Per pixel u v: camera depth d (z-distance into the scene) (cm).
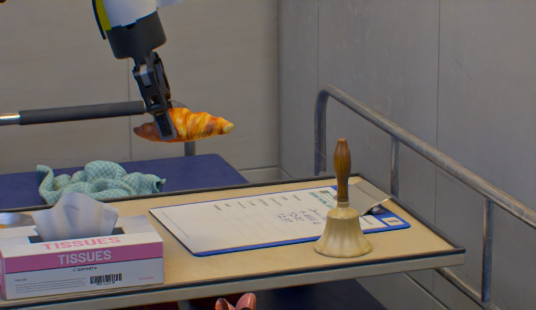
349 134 314.7
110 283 208.9
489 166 254.8
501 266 254.1
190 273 214.6
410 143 245.2
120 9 210.2
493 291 257.9
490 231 223.4
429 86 274.6
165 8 342.6
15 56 335.1
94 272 207.9
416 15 277.0
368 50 300.4
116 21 210.9
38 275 205.8
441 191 274.1
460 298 270.8
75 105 342.1
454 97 265.1
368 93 302.6
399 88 287.6
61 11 335.6
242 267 216.6
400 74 286.5
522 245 246.2
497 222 254.0
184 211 239.0
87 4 337.0
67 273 206.9
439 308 279.9
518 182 245.4
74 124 343.1
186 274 214.2
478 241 261.6
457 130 265.2
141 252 208.9
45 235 210.4
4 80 335.7
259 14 349.6
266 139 358.1
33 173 323.1
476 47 255.1
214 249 222.5
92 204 211.5
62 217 211.1
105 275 208.4
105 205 213.6
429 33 272.4
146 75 209.2
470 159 261.4
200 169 324.7
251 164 358.6
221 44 348.7
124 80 344.0
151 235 211.3
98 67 341.4
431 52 272.4
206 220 234.8
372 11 296.6
